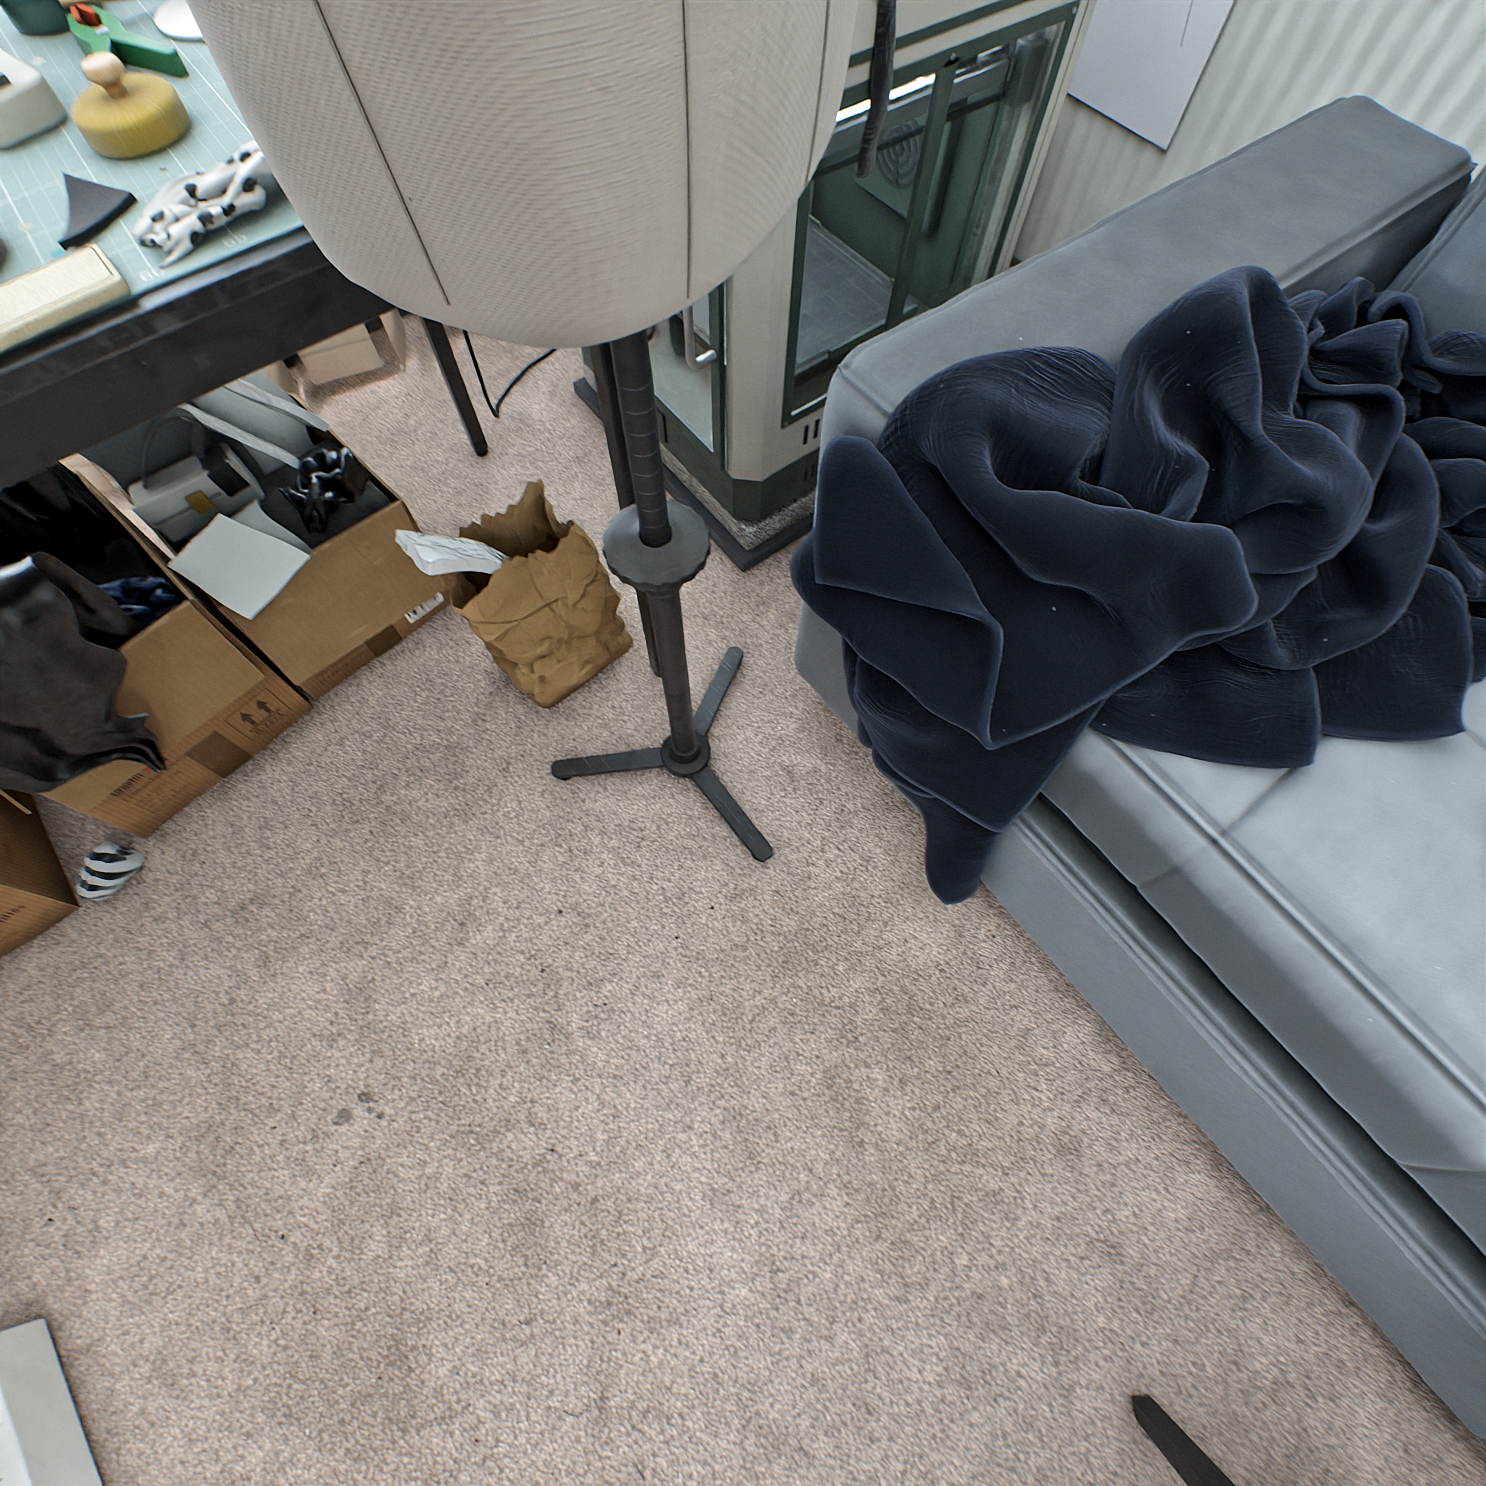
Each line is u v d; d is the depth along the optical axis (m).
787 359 0.949
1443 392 0.709
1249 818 0.636
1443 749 0.676
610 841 1.064
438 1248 0.858
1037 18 0.781
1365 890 0.604
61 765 0.818
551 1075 0.937
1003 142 0.905
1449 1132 0.565
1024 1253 0.863
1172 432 0.608
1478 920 0.593
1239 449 0.589
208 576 0.930
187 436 1.010
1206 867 0.641
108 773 0.917
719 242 0.314
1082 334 0.641
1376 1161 0.669
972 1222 0.876
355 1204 0.875
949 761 0.742
